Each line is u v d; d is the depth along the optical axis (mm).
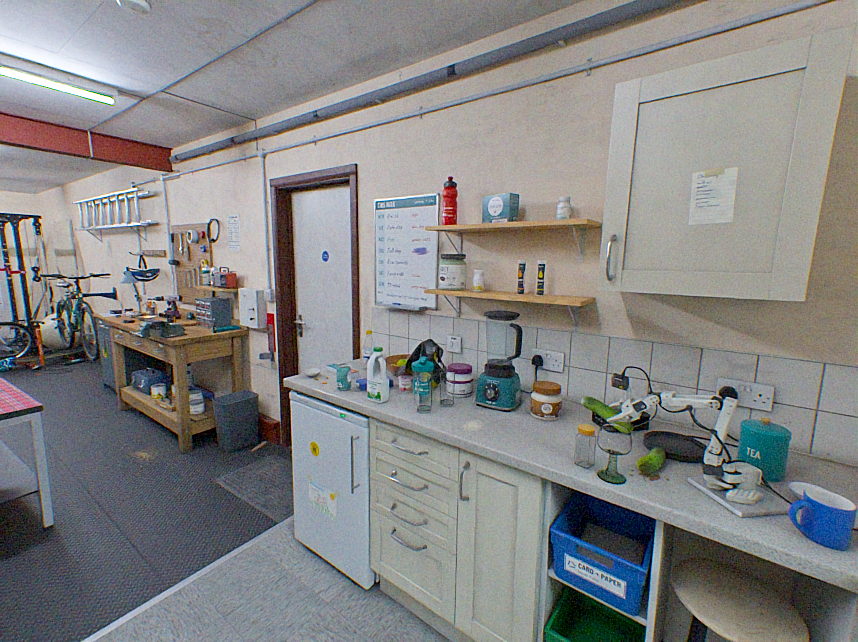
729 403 1002
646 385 1543
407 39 1811
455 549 1456
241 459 2977
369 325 2452
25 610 1746
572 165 1625
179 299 3787
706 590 1140
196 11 1650
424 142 2051
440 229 1810
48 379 4815
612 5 1483
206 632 1634
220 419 3052
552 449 1285
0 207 6847
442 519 1478
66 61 2125
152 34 1832
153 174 4116
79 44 1948
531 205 1746
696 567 1221
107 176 4920
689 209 1157
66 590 1841
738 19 1268
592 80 1548
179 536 2173
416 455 1527
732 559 1453
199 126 3104
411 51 1914
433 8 1589
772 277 1061
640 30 1439
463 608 1464
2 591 1843
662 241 1205
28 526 2262
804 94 992
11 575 1930
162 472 2798
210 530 2219
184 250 3753
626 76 1479
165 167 3796
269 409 3280
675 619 1591
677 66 1386
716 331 1400
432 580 1555
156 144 3652
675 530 1551
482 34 1764
